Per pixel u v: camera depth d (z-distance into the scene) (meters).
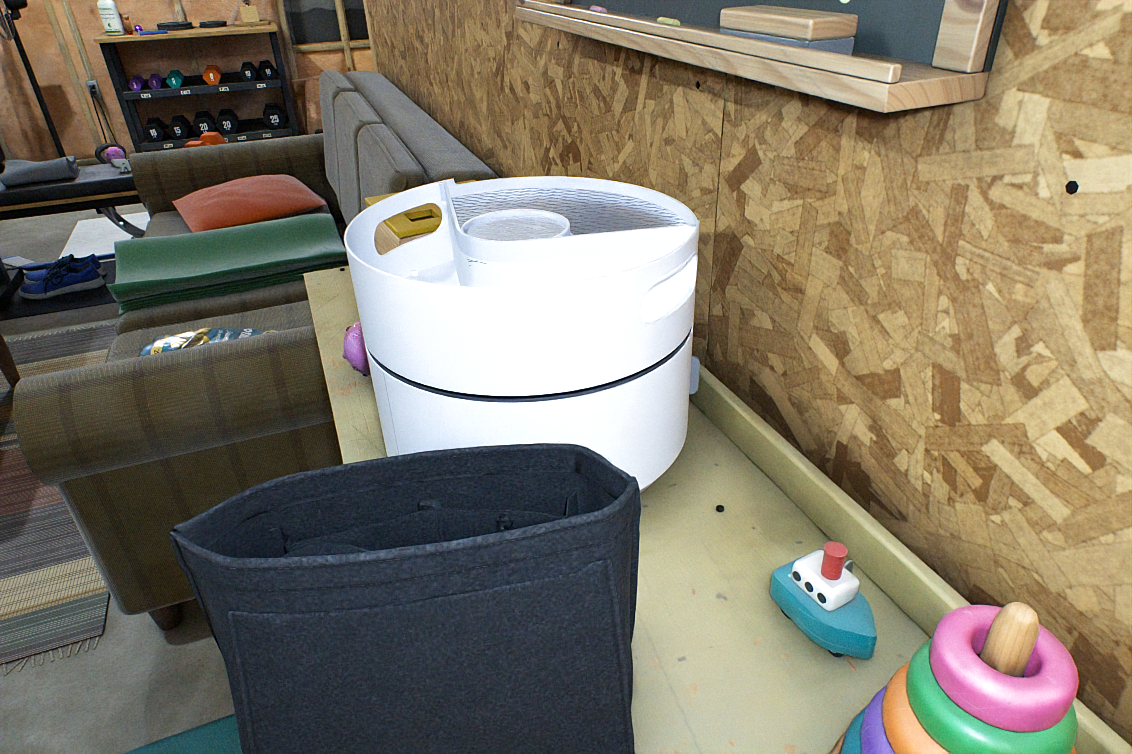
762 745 0.479
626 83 0.898
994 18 0.430
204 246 2.113
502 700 0.434
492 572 0.404
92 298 3.060
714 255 0.791
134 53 4.785
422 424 0.621
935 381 0.539
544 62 1.143
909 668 0.385
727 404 0.750
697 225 0.627
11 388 2.445
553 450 0.464
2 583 1.691
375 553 0.386
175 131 4.732
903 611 0.567
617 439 0.621
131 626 1.576
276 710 0.419
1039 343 0.455
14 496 1.959
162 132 4.710
